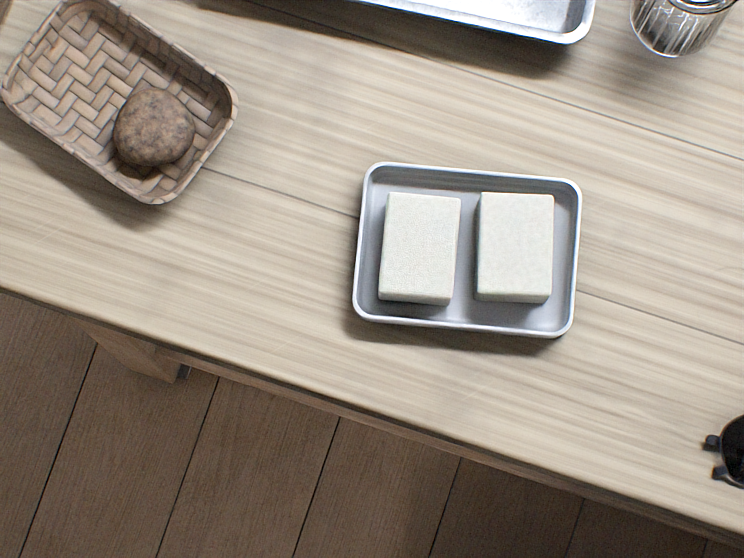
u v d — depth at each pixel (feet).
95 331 5.577
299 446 6.753
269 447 6.753
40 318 6.835
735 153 4.067
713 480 3.943
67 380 6.795
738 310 4.007
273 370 3.983
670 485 3.941
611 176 4.058
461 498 6.721
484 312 3.992
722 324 4.001
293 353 3.990
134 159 3.983
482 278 3.888
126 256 4.026
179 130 3.974
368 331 3.998
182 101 4.073
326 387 3.977
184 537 6.696
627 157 4.066
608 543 6.693
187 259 4.025
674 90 4.092
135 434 6.761
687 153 4.067
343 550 6.688
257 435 6.760
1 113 4.082
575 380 3.980
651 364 3.986
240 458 6.746
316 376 3.981
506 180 4.016
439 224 3.908
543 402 3.971
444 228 3.906
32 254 4.027
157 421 6.769
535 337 3.968
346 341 3.994
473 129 4.077
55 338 6.822
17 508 6.713
